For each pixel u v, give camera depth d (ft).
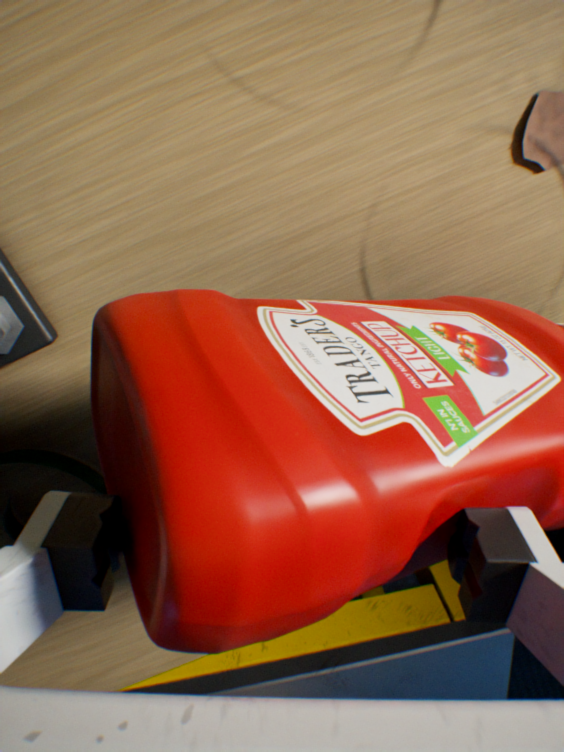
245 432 0.276
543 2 0.499
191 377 0.301
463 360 0.420
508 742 0.190
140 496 0.302
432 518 0.333
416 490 0.307
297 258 0.575
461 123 0.538
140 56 0.473
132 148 0.505
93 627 0.768
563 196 0.588
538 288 0.633
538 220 0.596
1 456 0.615
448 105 0.529
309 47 0.489
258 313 0.409
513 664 5.378
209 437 0.269
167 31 0.468
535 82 0.531
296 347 0.369
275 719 0.196
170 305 0.371
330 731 0.192
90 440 0.634
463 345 0.443
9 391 0.593
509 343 0.465
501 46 0.512
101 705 0.197
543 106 0.539
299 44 0.487
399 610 1.132
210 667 1.063
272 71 0.494
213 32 0.473
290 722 0.195
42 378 0.592
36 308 0.542
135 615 0.769
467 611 0.335
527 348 0.464
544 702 0.209
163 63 0.478
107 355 0.370
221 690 1.009
